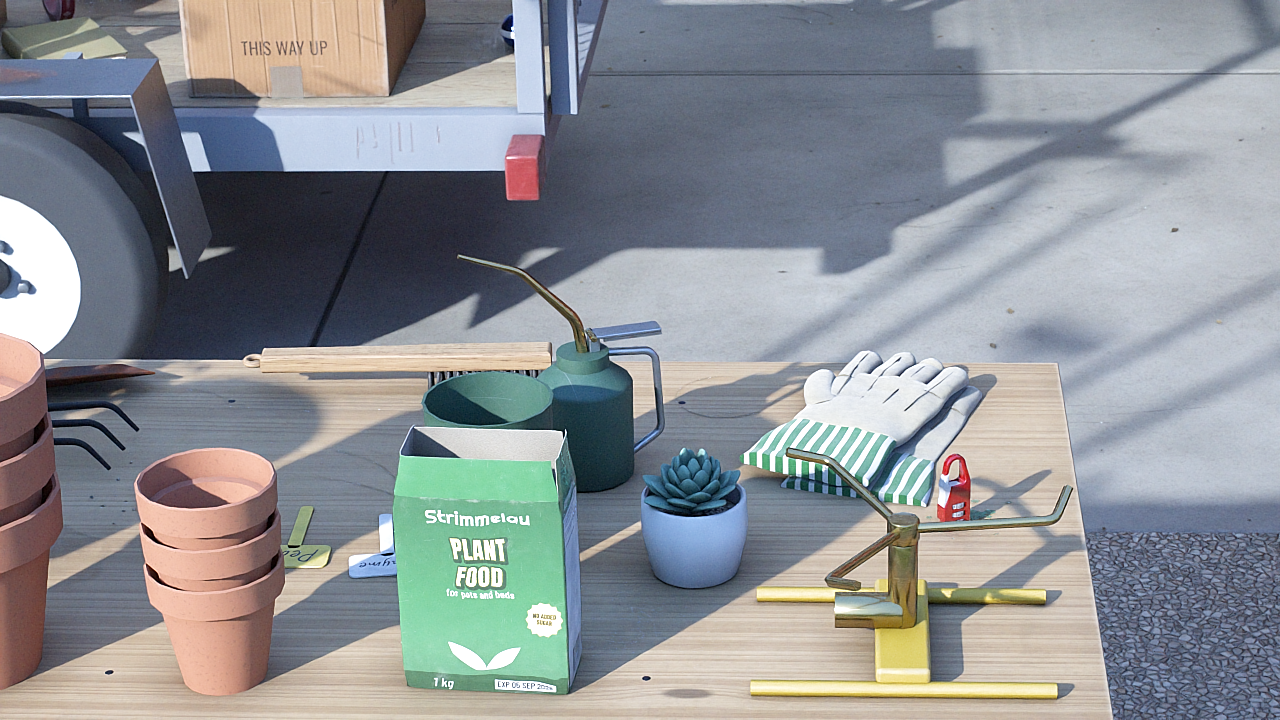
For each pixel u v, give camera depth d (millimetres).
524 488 1991
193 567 2004
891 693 2036
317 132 4203
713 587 2200
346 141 4206
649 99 5601
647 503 2173
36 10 4717
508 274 4789
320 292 4738
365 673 2093
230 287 4769
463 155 4203
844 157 5270
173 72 4393
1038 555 2233
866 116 5476
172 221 4069
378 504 2344
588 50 4391
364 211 5078
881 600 2085
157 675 2098
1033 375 2544
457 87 4288
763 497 2338
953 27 5979
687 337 4528
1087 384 4326
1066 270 4742
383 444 2449
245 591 2021
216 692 2067
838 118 5470
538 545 2006
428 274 4798
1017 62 5755
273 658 2116
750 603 2175
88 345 4195
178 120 4210
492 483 1993
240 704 2057
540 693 2058
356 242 4941
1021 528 2276
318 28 4215
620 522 2304
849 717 2019
